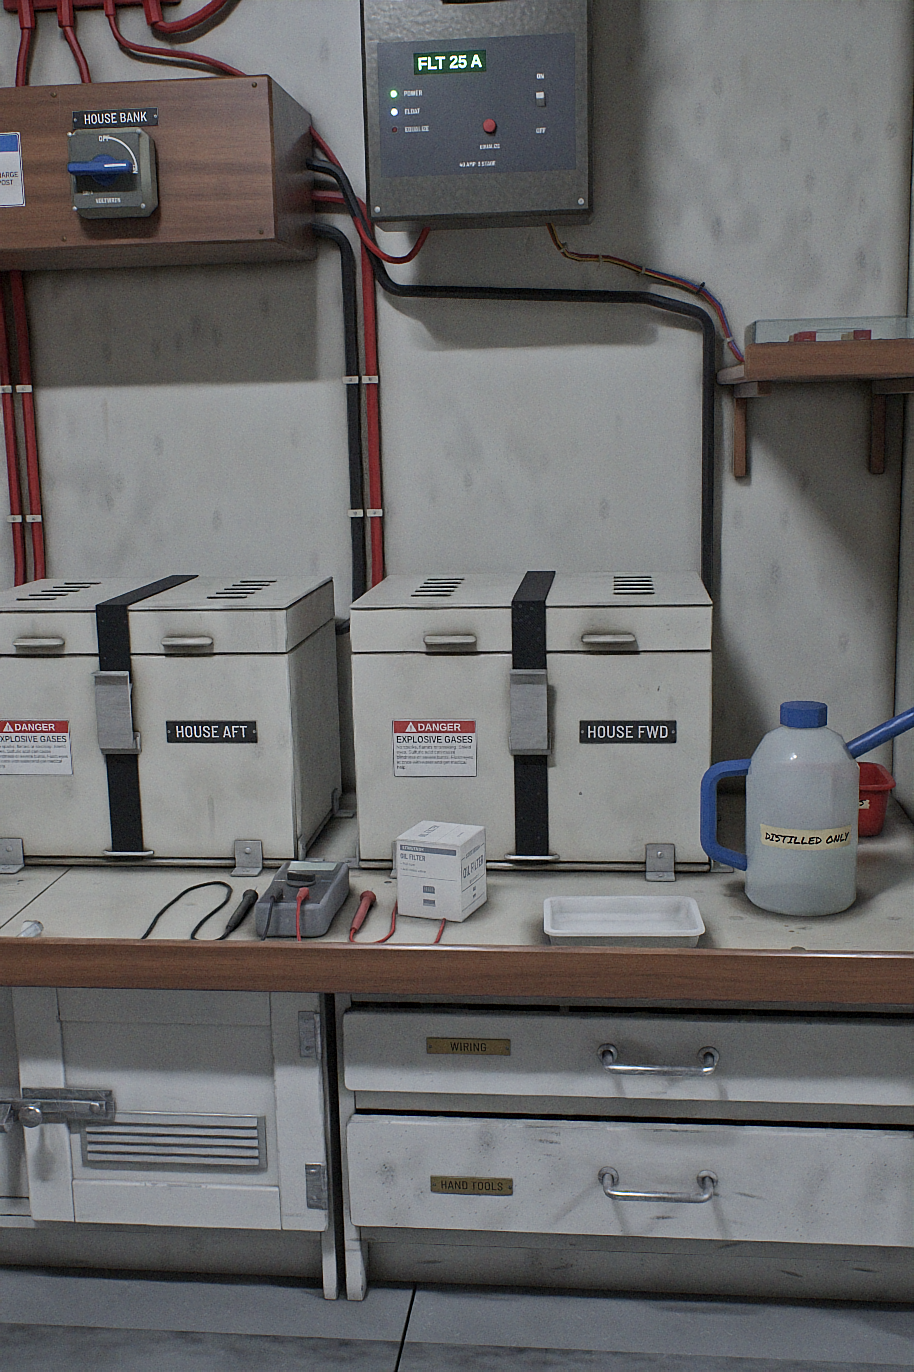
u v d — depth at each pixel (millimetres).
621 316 1958
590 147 1712
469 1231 1544
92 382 2052
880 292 1917
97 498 2082
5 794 1781
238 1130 1534
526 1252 1585
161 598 1787
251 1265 1625
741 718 2041
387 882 1703
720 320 1934
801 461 1968
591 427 1989
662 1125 1490
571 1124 1496
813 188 1902
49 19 1967
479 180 1730
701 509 1994
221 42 1949
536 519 2020
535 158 1718
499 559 2036
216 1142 1538
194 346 2027
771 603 2007
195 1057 1529
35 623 1737
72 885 1720
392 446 2023
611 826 1706
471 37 1701
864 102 1876
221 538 2074
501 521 2026
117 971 1461
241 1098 1532
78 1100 1540
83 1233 1640
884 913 1561
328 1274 1572
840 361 1516
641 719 1679
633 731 1681
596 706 1682
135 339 2034
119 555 2094
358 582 2035
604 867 1716
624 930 1459
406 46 1710
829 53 1870
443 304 1980
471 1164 1511
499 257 1961
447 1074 1495
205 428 2047
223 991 1505
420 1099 1522
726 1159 1478
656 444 1984
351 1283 1571
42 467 2083
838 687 2018
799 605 2003
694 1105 1491
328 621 1970
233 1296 1588
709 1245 1517
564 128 1708
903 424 1946
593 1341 1497
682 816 1695
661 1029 1461
